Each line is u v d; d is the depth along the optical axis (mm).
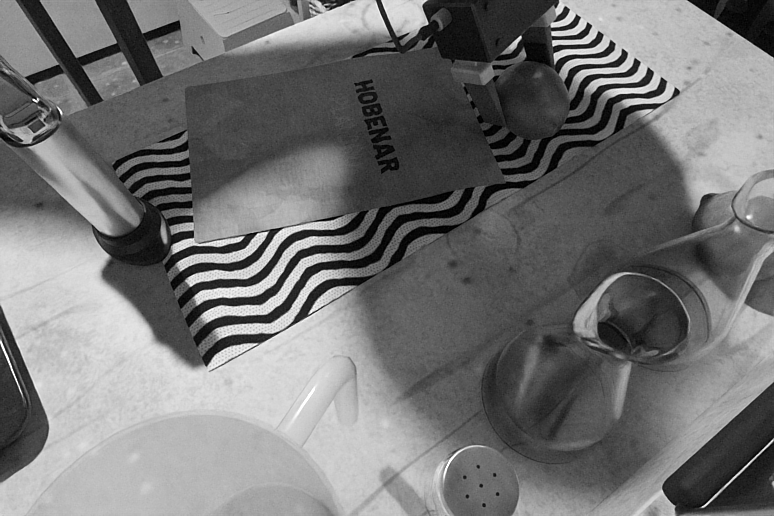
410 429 313
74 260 367
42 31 887
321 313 350
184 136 425
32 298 352
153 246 366
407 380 328
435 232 382
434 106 443
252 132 427
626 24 508
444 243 379
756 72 477
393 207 393
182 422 313
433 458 305
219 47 1535
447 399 323
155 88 453
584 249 379
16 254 369
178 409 317
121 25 641
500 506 224
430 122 432
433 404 321
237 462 302
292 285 359
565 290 362
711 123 444
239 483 297
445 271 368
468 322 348
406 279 364
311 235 379
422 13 511
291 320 346
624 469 304
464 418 317
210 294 354
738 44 496
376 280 363
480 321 349
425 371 331
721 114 449
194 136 423
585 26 503
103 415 314
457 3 335
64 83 1710
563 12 514
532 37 406
